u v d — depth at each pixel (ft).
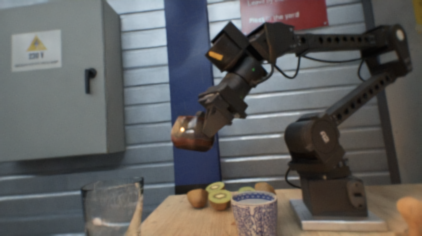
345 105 1.670
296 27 3.111
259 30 1.429
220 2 3.279
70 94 2.820
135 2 3.389
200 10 2.727
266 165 2.983
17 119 2.848
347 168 1.506
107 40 2.952
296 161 1.627
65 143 2.762
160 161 3.120
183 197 2.287
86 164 3.208
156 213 1.876
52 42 2.909
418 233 1.038
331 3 3.120
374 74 2.018
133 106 3.248
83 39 2.878
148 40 3.312
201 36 2.694
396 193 1.949
